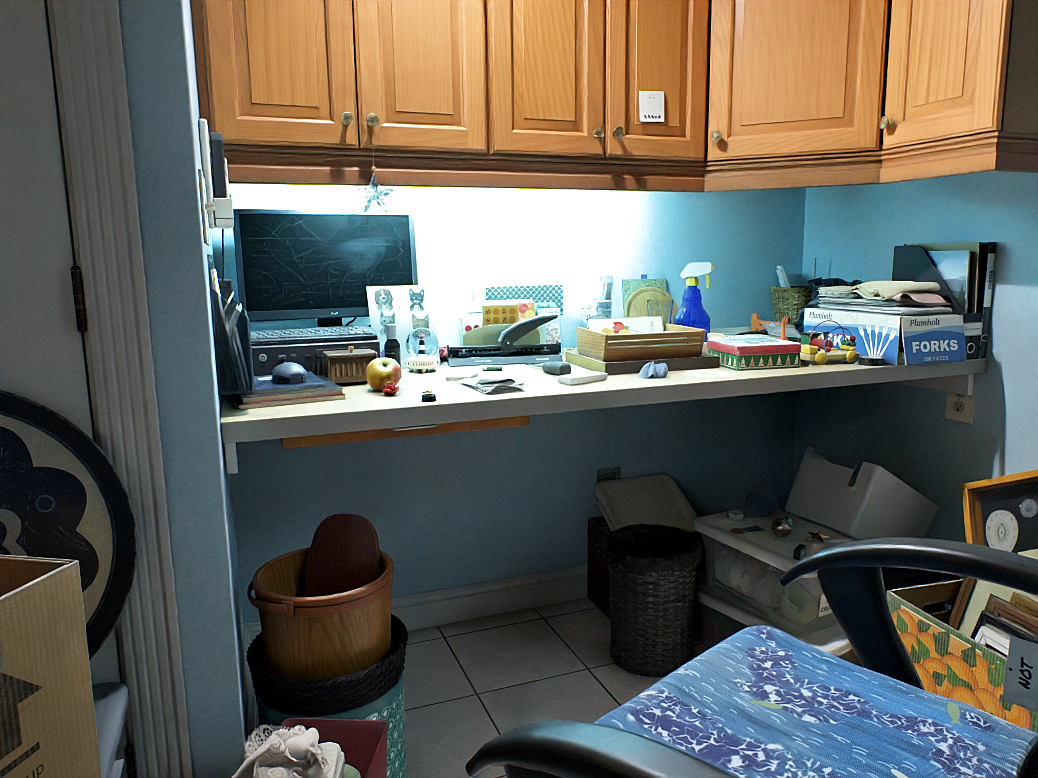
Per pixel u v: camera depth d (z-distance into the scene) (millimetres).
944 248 1971
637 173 1940
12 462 1095
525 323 1967
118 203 1096
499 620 2283
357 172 1685
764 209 2462
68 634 881
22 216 1069
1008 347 1893
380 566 1553
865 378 1806
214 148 1416
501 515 2292
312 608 1365
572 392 1538
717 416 2521
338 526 1578
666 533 2092
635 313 2218
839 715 792
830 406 2477
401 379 1736
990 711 1553
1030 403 1850
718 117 1955
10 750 805
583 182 1881
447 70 1713
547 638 2171
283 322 1981
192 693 1255
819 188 2452
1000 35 1522
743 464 2590
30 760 831
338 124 1646
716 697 821
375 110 1669
